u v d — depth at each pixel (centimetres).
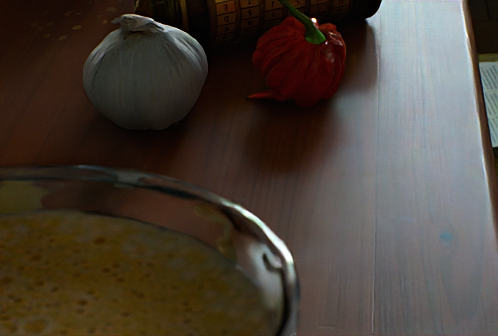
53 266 21.6
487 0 284.5
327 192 46.0
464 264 40.9
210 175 47.8
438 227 43.1
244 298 20.1
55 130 52.5
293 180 47.0
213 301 20.2
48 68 58.9
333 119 51.7
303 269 41.2
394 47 58.5
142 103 49.7
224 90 55.2
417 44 58.7
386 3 64.1
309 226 43.8
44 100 55.4
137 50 49.9
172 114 50.4
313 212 44.7
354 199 45.3
